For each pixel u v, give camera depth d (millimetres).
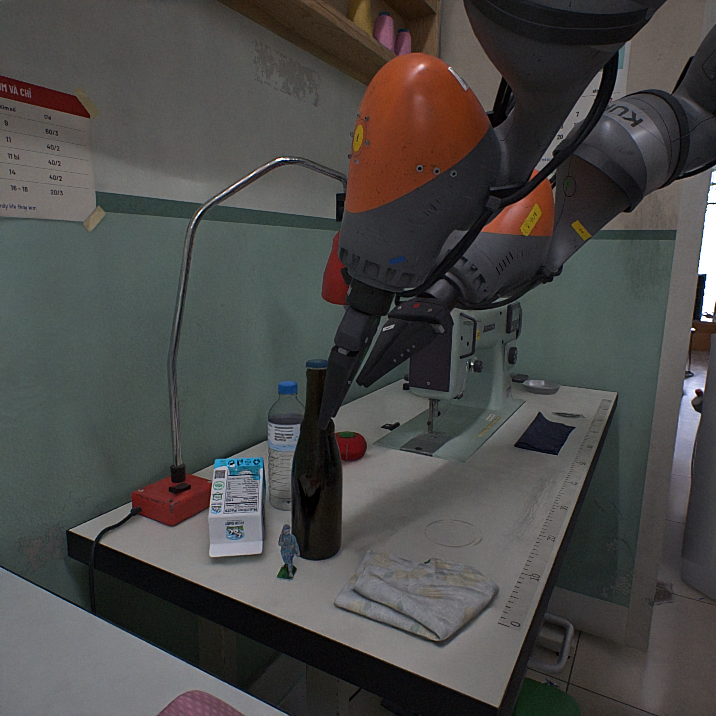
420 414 1220
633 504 1541
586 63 384
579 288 1522
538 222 708
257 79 946
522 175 512
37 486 680
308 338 1171
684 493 2658
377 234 514
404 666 481
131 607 830
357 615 548
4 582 590
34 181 636
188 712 405
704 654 1580
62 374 693
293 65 1027
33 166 633
